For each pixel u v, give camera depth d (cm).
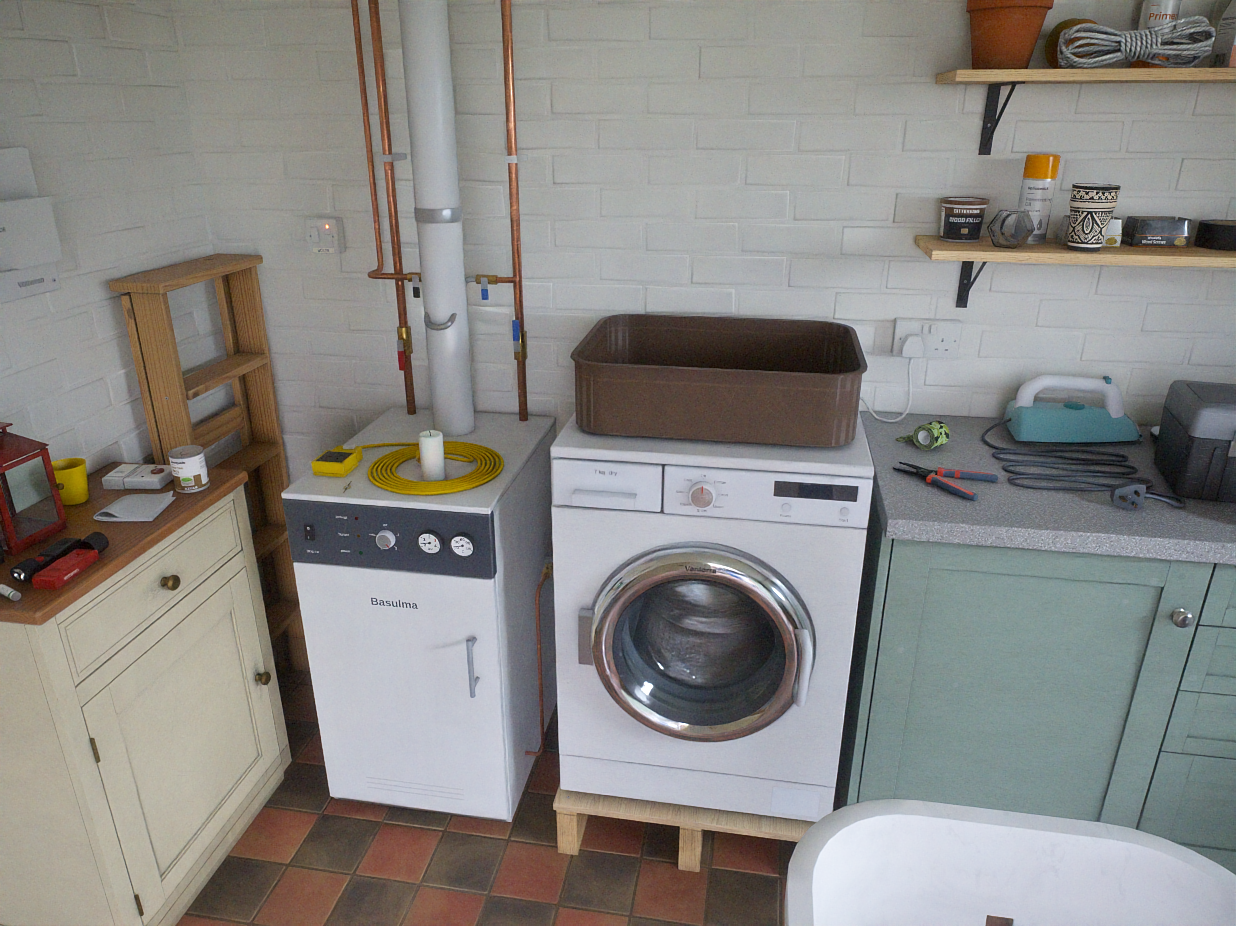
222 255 220.8
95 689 153.0
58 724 146.6
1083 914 66.8
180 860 179.8
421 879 195.8
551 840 205.9
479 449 201.2
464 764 199.9
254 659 202.1
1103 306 195.7
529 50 196.4
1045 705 171.4
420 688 193.7
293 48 205.4
